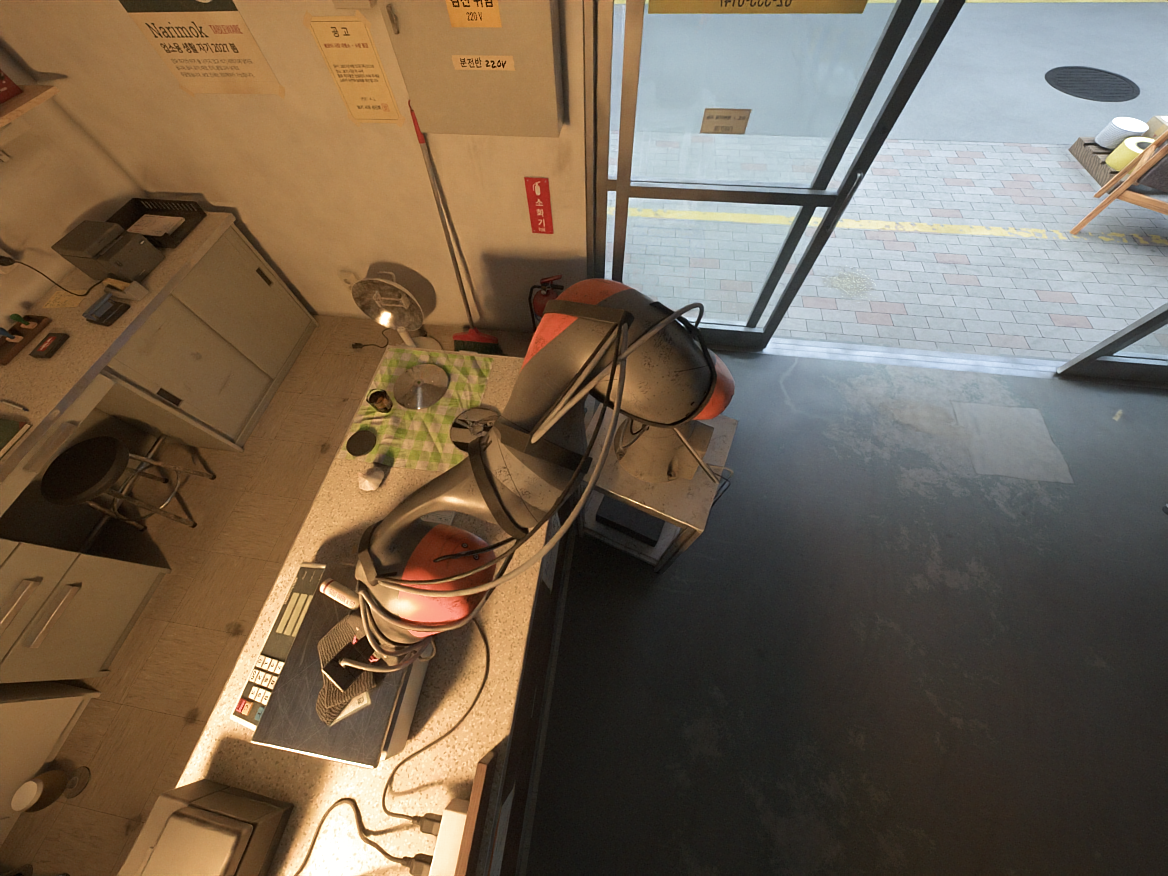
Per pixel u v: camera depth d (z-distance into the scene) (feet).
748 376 7.354
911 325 7.784
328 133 5.228
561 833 4.459
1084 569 5.552
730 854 4.324
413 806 2.338
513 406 1.582
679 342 1.457
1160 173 7.712
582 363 1.551
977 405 6.871
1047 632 5.206
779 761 4.685
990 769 4.576
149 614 5.757
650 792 4.597
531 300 7.287
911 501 6.110
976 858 4.235
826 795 4.524
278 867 2.235
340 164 5.572
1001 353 7.378
